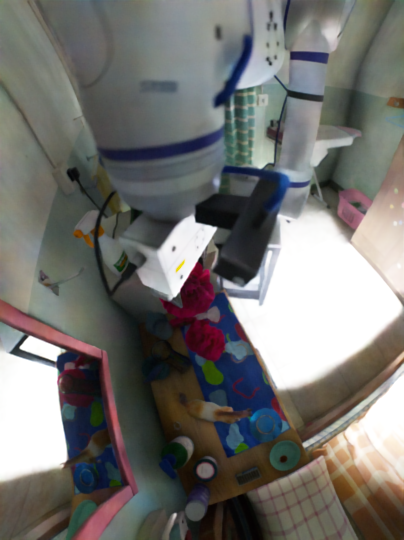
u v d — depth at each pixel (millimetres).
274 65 152
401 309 1317
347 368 1176
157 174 118
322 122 1558
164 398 606
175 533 221
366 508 498
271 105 1324
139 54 64
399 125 1082
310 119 505
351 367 1174
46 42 678
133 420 454
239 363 642
